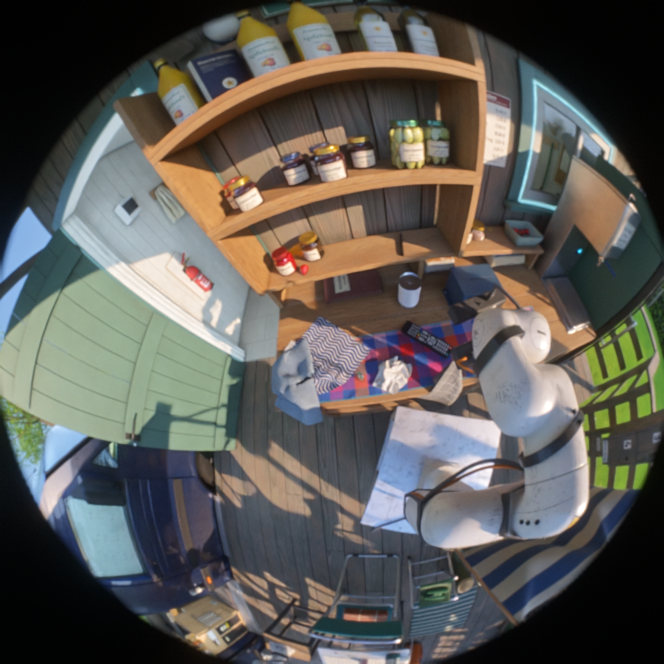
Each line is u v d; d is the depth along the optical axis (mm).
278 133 341
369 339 693
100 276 497
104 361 543
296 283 705
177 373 1071
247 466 1420
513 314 180
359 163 383
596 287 336
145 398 777
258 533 1097
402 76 147
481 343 199
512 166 333
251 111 254
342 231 708
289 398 625
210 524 1083
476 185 320
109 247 584
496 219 583
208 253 1636
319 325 768
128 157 436
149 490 720
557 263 472
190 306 1389
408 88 198
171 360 1033
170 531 657
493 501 120
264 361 1836
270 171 454
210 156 349
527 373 127
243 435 1558
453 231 535
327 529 1054
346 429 1400
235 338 1978
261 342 1941
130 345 728
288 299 871
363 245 695
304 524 1103
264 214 412
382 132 352
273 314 2059
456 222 493
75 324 361
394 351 652
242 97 139
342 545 961
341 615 336
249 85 117
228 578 756
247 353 1929
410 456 534
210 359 1407
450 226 543
